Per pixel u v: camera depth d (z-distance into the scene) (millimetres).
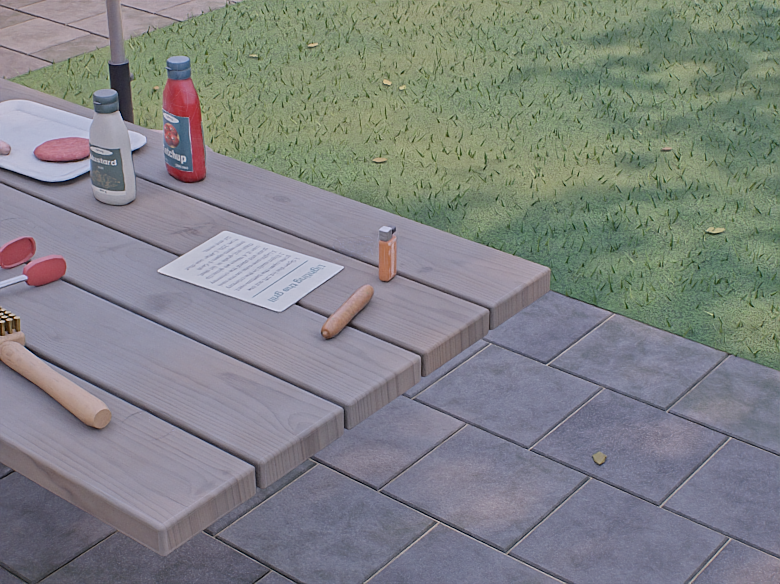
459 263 1959
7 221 2072
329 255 1979
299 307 1849
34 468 1561
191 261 1957
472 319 1823
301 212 2102
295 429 1601
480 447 2863
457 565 2542
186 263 1952
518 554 2568
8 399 1654
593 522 2651
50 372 1652
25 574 2515
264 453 1559
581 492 2733
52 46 5038
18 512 2671
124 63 3808
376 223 2070
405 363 1727
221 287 1891
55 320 1816
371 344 1766
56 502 2699
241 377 1697
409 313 1835
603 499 2713
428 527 2640
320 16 5314
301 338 1779
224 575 2514
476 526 2638
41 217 2084
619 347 3211
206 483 1511
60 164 2244
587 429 2921
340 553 2570
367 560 2553
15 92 2537
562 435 2902
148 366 1719
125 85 3834
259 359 1734
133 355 1741
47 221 2072
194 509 1477
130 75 3875
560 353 3197
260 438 1585
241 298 1865
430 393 3041
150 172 2229
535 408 2991
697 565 2543
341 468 2798
